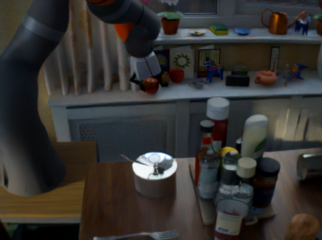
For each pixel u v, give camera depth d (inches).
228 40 65.34
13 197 46.08
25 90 40.00
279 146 69.63
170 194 38.05
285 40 65.91
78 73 61.23
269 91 62.67
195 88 63.79
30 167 45.37
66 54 62.32
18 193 46.23
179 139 66.01
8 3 59.52
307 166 37.12
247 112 64.88
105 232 33.48
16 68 40.46
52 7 38.36
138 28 50.50
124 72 61.62
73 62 59.28
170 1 65.32
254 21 70.49
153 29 50.37
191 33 65.87
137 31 50.71
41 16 38.03
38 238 68.66
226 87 64.04
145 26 49.08
